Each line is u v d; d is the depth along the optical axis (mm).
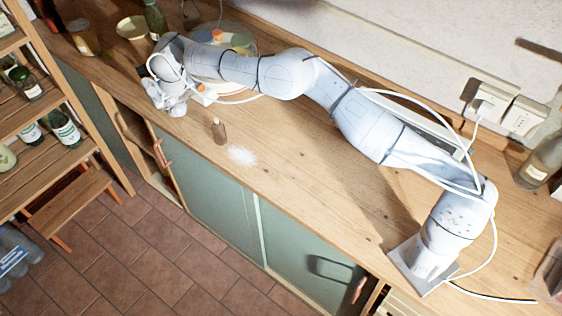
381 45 1237
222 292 1828
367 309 1288
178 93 1068
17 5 1195
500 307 939
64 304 1793
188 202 1835
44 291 1827
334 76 801
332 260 1273
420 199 1104
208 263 1906
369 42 1258
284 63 750
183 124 1254
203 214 1809
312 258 1376
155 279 1861
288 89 766
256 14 1500
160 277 1866
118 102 1653
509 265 997
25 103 1464
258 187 1124
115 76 1375
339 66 1390
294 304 1799
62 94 1491
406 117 1190
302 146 1207
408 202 1099
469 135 1234
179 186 1742
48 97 1482
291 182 1134
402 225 1059
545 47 940
